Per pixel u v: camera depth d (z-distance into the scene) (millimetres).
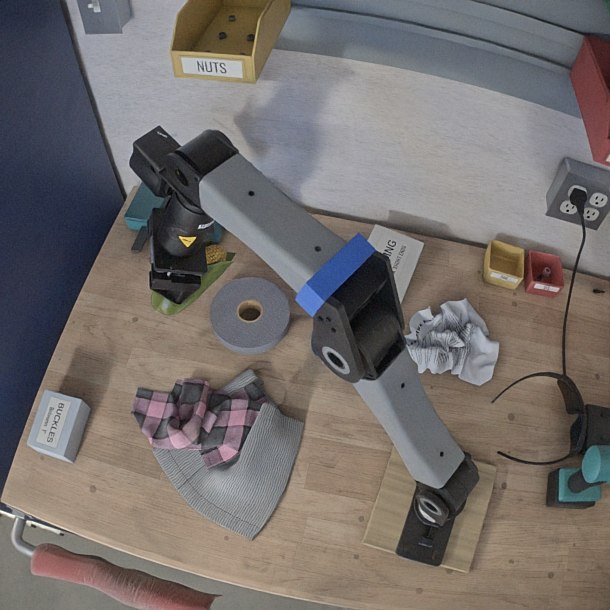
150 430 787
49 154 780
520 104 699
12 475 745
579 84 568
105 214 1040
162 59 778
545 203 861
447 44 644
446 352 834
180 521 726
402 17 625
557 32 558
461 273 956
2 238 706
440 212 961
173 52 536
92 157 928
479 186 876
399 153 860
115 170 1058
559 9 534
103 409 812
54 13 663
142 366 852
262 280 909
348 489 757
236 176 506
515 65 637
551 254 974
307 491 755
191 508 737
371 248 480
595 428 759
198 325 893
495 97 703
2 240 707
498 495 746
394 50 678
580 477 646
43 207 803
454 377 850
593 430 757
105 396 823
